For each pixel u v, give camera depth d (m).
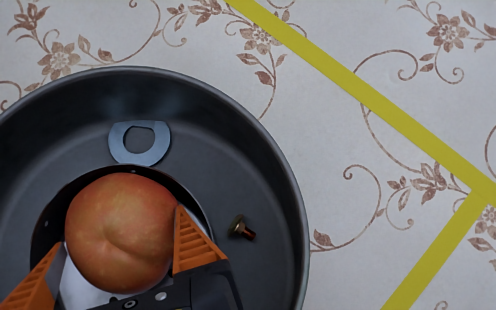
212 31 0.554
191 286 0.302
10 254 0.494
